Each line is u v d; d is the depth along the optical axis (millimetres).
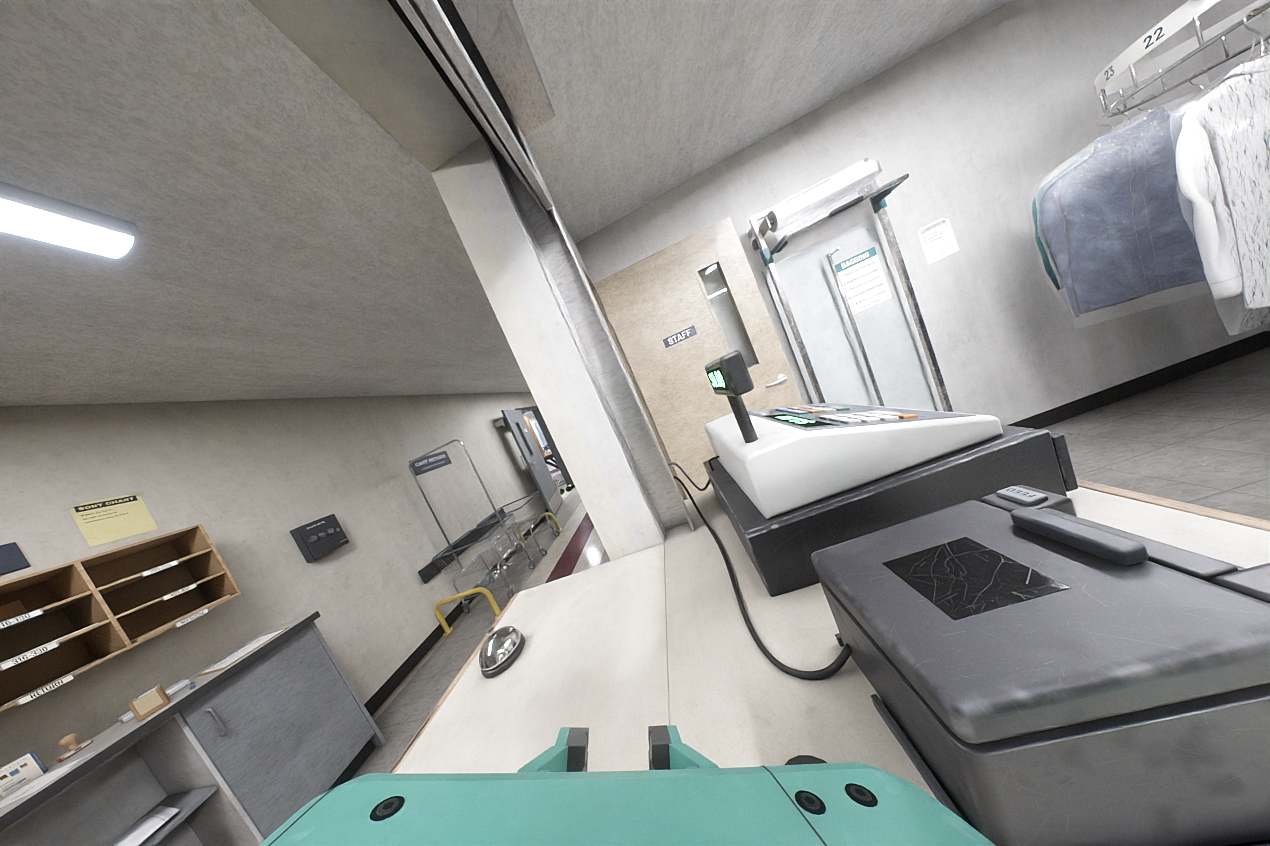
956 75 1488
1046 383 1646
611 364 665
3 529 1057
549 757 109
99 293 928
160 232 852
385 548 2325
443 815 75
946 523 239
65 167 654
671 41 972
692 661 351
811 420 451
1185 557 153
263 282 1159
